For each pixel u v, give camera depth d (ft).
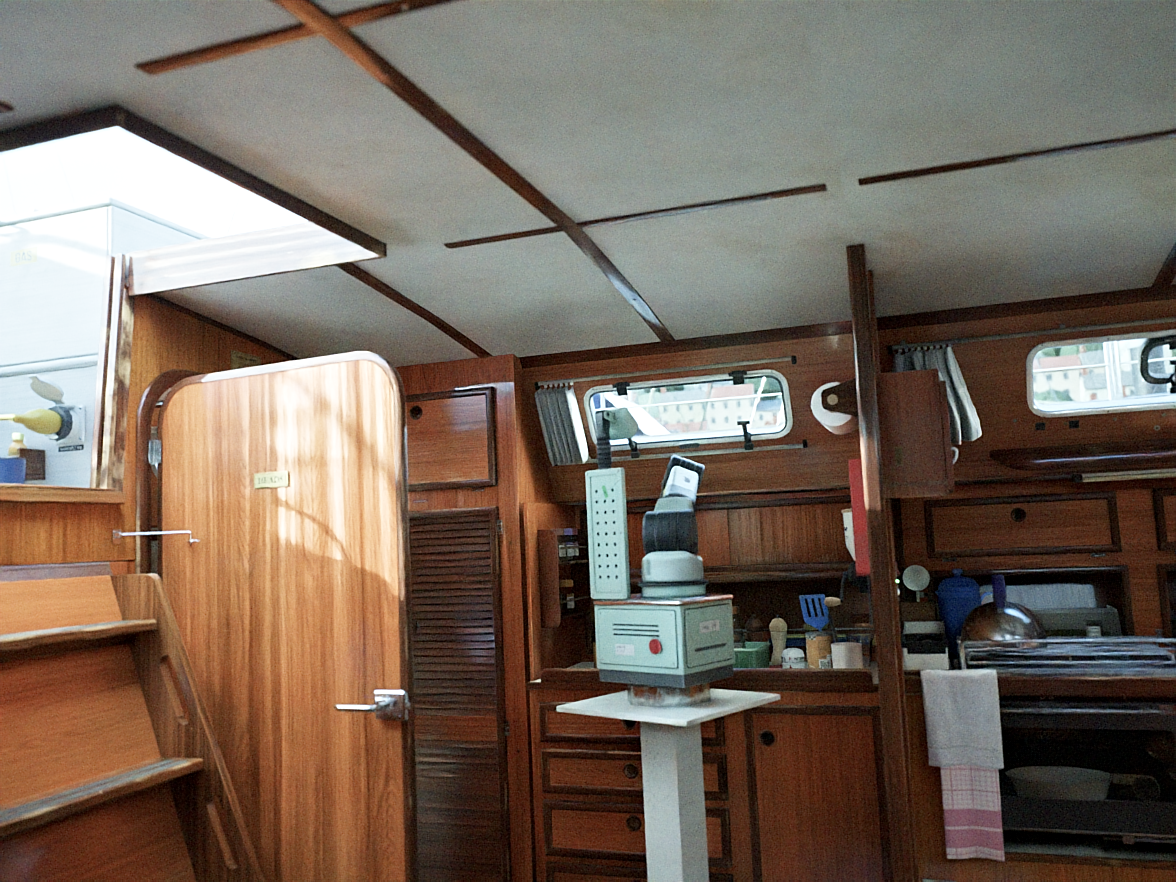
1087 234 7.031
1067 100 5.103
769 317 8.698
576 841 8.913
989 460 9.010
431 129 5.108
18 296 8.104
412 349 9.574
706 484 9.898
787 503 9.909
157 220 8.313
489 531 9.538
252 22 3.975
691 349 9.273
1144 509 9.401
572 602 9.948
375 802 6.728
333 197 6.028
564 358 9.667
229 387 7.587
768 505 9.975
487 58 4.387
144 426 7.803
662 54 4.422
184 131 4.998
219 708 7.390
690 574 7.257
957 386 8.484
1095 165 5.984
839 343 8.889
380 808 6.707
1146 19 4.303
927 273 7.728
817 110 5.088
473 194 6.084
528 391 9.959
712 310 8.528
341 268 7.456
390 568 6.818
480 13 4.012
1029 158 5.861
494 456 9.562
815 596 9.570
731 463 9.719
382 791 6.711
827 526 9.891
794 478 9.611
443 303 8.333
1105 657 8.043
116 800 6.374
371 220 6.481
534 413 10.056
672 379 9.465
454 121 4.989
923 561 10.019
